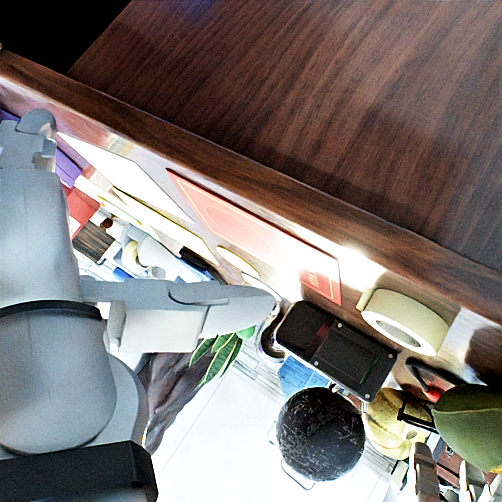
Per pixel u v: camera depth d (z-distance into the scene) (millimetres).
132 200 595
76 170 631
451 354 357
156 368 1919
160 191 453
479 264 265
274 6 417
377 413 634
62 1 1062
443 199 306
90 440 127
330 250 309
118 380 148
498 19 356
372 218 291
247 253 476
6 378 130
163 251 864
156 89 408
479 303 256
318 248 321
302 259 362
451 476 1433
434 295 269
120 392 144
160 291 207
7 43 1005
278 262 419
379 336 452
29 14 1015
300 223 302
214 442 2079
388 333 333
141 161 401
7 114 573
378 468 1888
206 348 1830
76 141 482
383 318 303
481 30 355
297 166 342
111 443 123
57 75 416
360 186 324
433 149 323
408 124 336
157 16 449
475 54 347
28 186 192
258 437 2045
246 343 2229
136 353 2059
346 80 365
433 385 507
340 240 290
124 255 832
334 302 438
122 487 118
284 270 434
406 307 295
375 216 291
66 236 186
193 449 2087
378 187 320
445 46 356
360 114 349
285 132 357
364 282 327
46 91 411
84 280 198
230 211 363
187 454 2084
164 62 420
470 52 349
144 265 843
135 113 375
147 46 434
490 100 328
